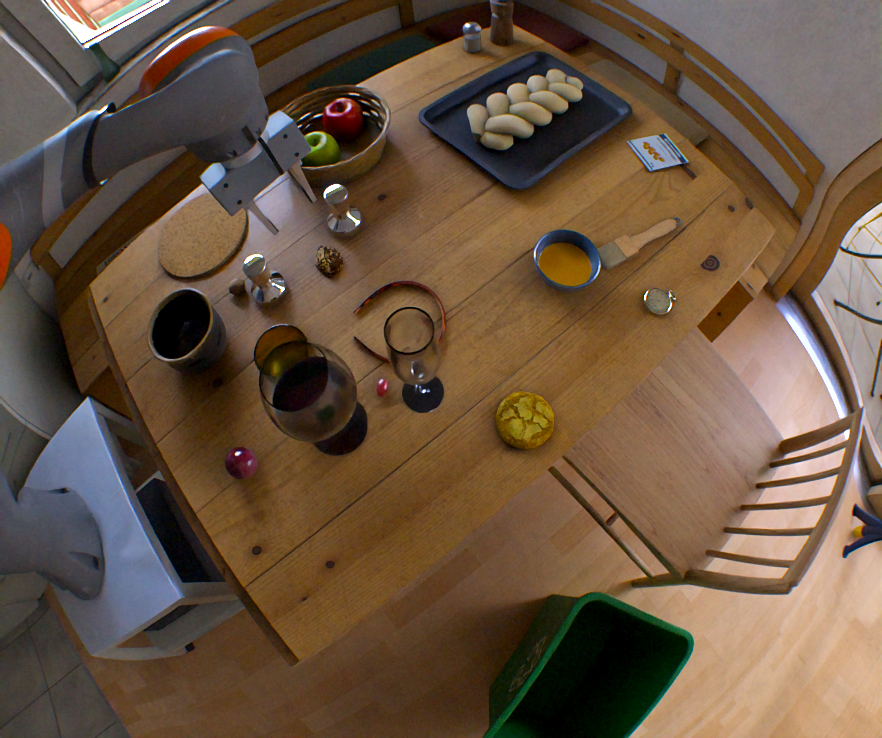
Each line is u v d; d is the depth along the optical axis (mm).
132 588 764
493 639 1321
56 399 1132
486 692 1272
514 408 729
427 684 1289
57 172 311
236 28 1014
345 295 811
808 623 1146
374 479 724
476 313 790
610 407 735
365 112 935
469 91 925
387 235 840
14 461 836
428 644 1327
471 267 814
